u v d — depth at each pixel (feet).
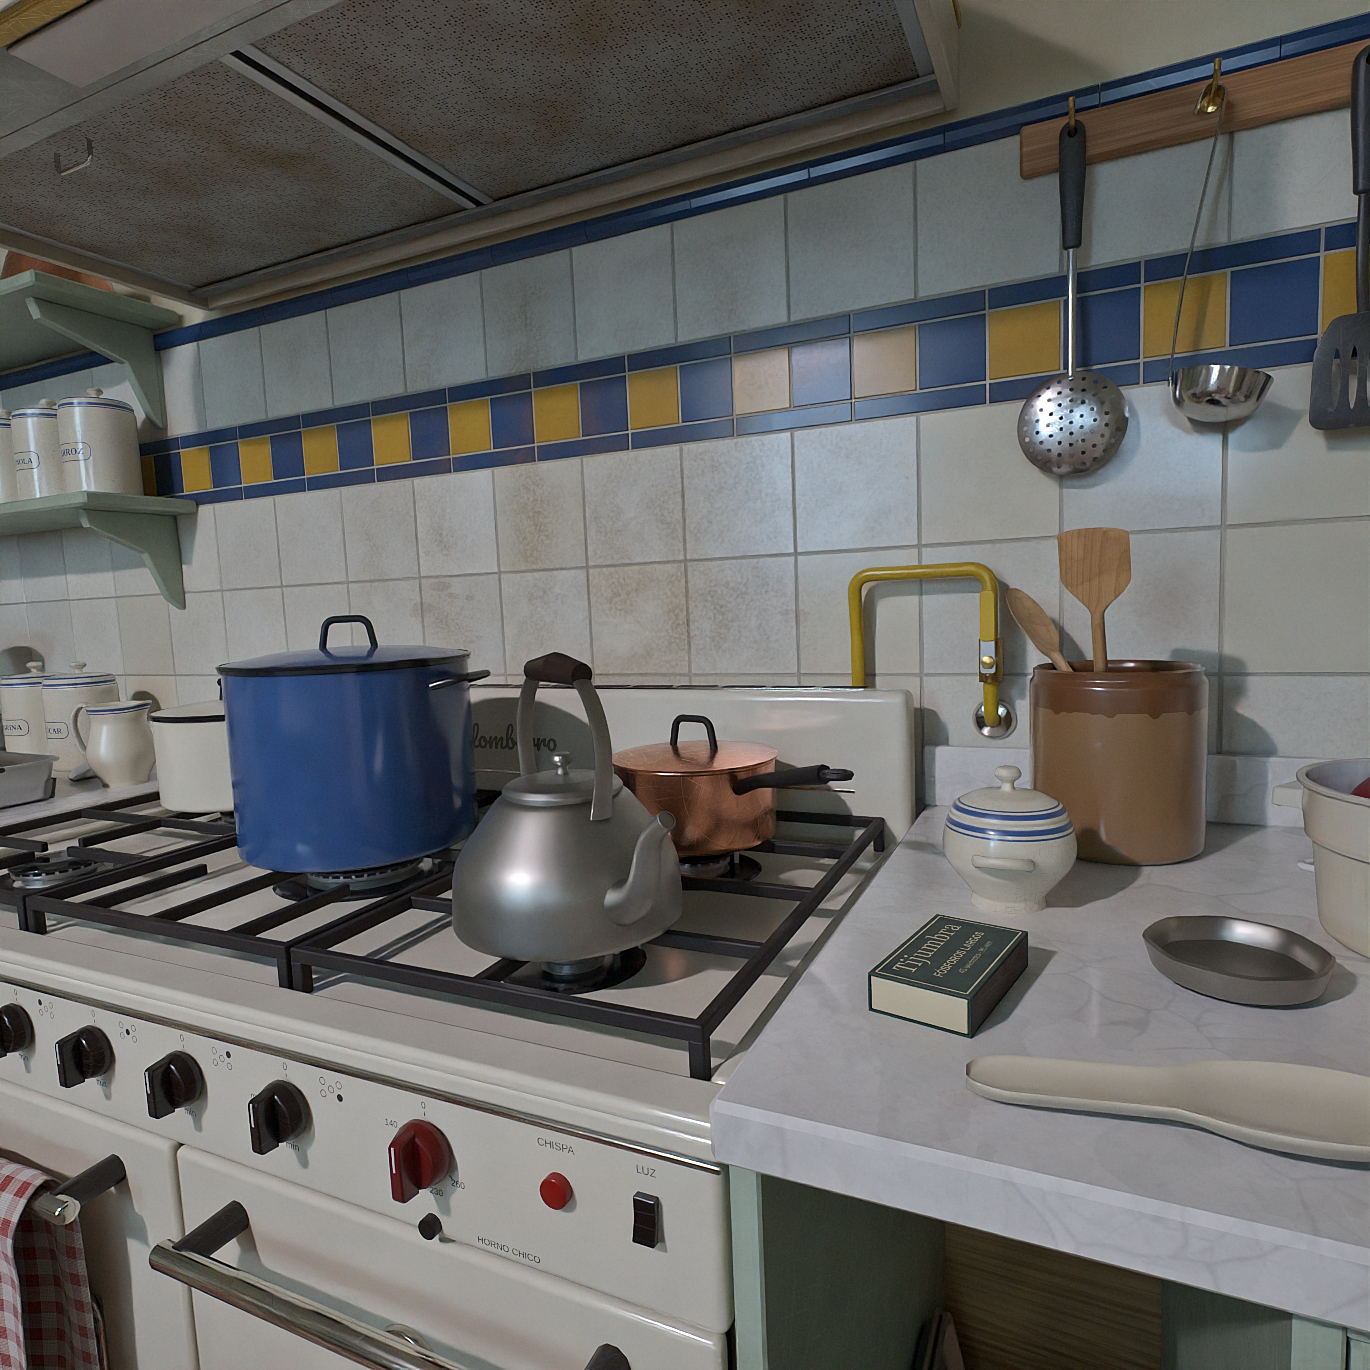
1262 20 2.679
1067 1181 1.192
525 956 1.983
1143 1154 1.239
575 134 3.203
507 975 2.005
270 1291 1.832
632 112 3.075
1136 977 1.790
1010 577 3.145
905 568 3.172
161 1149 2.223
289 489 4.640
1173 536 2.912
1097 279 2.925
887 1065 1.499
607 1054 1.813
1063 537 2.423
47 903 2.589
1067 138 2.820
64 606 5.615
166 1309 2.291
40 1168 2.488
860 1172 1.310
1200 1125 1.240
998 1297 3.380
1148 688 2.407
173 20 2.441
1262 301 2.738
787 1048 1.569
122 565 5.315
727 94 2.989
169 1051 2.160
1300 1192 1.149
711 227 3.481
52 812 3.864
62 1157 2.430
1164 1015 1.630
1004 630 3.174
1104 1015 1.639
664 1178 1.561
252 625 4.879
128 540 4.794
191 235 3.908
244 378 4.694
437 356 4.129
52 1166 2.459
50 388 5.428
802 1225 1.707
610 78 2.869
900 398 3.241
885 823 3.145
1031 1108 1.358
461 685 3.028
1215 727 2.921
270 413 4.638
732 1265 1.564
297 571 4.682
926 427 3.213
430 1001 2.093
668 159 3.356
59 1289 2.394
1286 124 2.664
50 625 5.704
